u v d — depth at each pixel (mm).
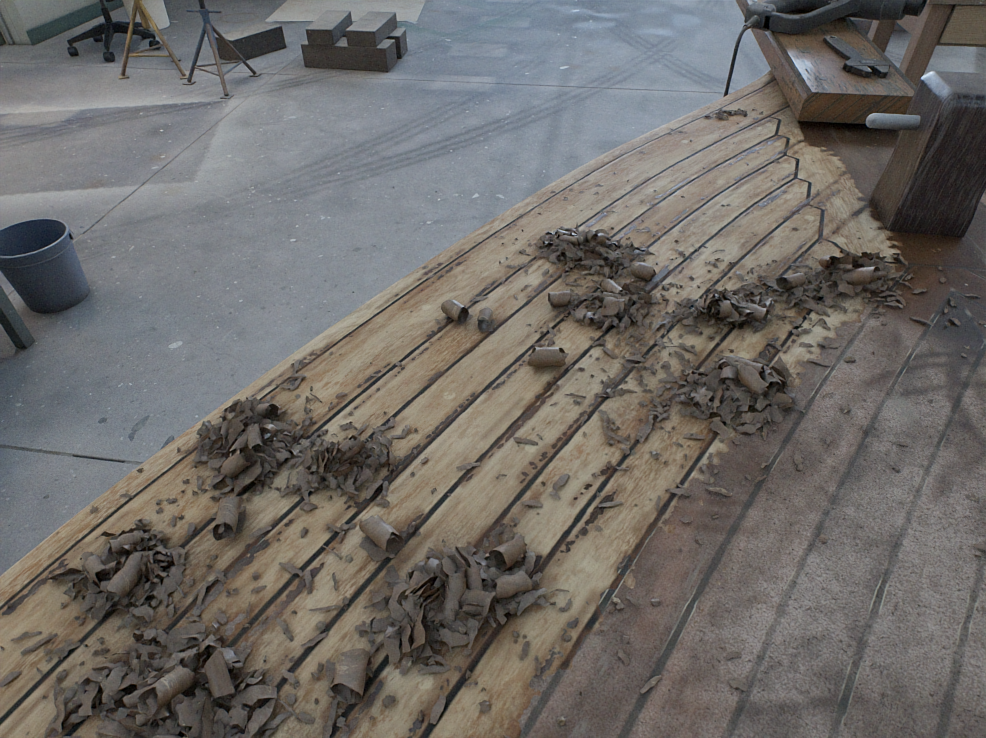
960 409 551
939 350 607
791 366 597
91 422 1927
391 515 501
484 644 419
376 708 394
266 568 475
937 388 570
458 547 448
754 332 633
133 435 1885
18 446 1860
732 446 530
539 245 779
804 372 591
